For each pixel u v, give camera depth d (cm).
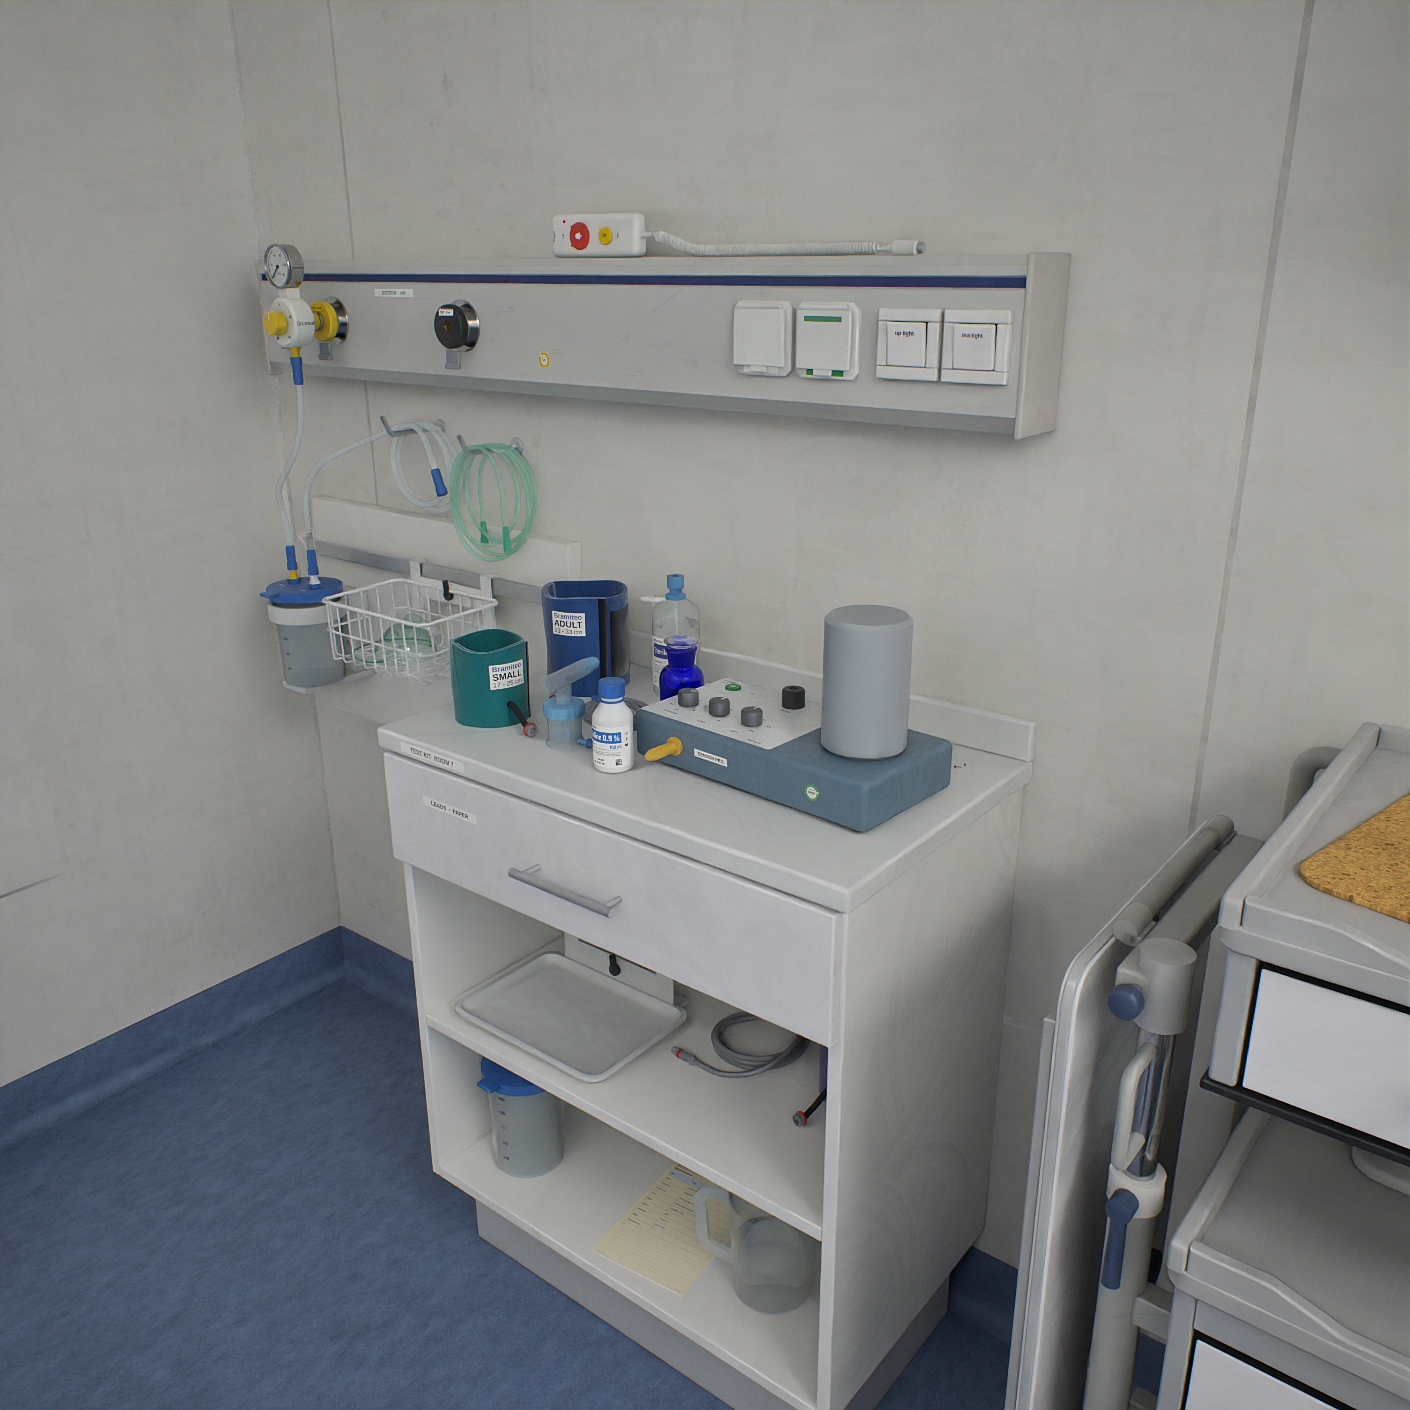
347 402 211.6
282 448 226.4
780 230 150.1
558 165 168.9
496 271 169.1
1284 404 120.6
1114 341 129.0
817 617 162.2
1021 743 146.9
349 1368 167.9
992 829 144.8
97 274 194.8
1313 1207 101.1
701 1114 152.8
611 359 160.5
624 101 159.3
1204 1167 148.5
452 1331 173.6
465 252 184.4
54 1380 166.5
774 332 142.2
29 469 192.8
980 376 128.6
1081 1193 109.5
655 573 178.0
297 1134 212.9
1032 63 126.7
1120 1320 105.3
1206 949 128.3
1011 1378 112.3
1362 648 122.1
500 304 170.3
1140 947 95.8
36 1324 175.2
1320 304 116.4
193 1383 165.8
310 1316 176.2
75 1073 219.6
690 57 151.5
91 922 216.3
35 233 186.6
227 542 221.7
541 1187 178.0
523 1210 173.7
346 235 200.1
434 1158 182.5
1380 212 111.5
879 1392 161.8
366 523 212.5
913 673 155.3
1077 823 146.7
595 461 179.4
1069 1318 115.1
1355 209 112.6
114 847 216.8
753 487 163.0
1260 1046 86.9
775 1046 165.9
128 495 205.8
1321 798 100.0
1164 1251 155.2
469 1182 179.0
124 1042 225.9
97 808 212.8
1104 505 134.3
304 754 244.1
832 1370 140.4
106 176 192.9
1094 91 123.7
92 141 190.2
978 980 151.2
